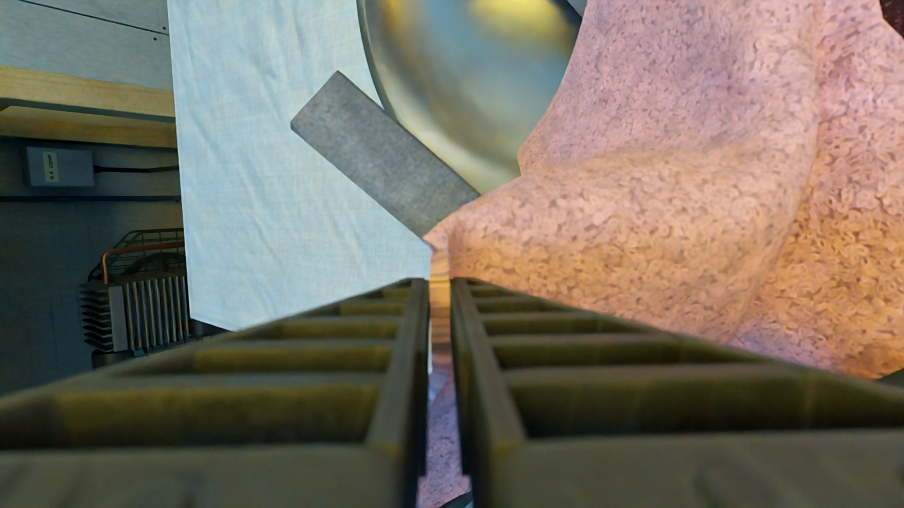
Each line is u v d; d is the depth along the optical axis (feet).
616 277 0.354
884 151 0.352
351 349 0.182
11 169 3.304
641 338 0.189
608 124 0.580
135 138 3.667
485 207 0.355
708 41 0.428
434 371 0.304
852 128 0.369
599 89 0.601
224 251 1.832
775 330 0.435
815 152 0.357
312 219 1.478
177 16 1.879
